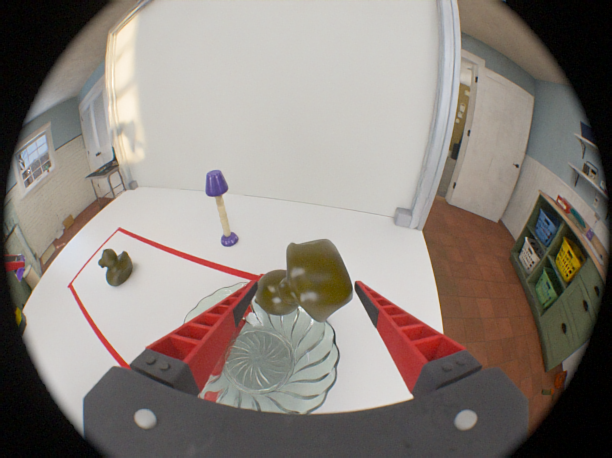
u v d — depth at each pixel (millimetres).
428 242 1686
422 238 453
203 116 461
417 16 184
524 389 385
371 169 459
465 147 1813
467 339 902
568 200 654
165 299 300
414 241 444
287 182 540
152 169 630
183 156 562
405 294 328
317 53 313
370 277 363
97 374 133
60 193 1518
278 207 546
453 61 213
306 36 288
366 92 349
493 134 1464
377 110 368
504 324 894
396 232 470
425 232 1804
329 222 496
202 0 204
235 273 364
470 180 1970
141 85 398
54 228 1450
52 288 212
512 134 1284
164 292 312
